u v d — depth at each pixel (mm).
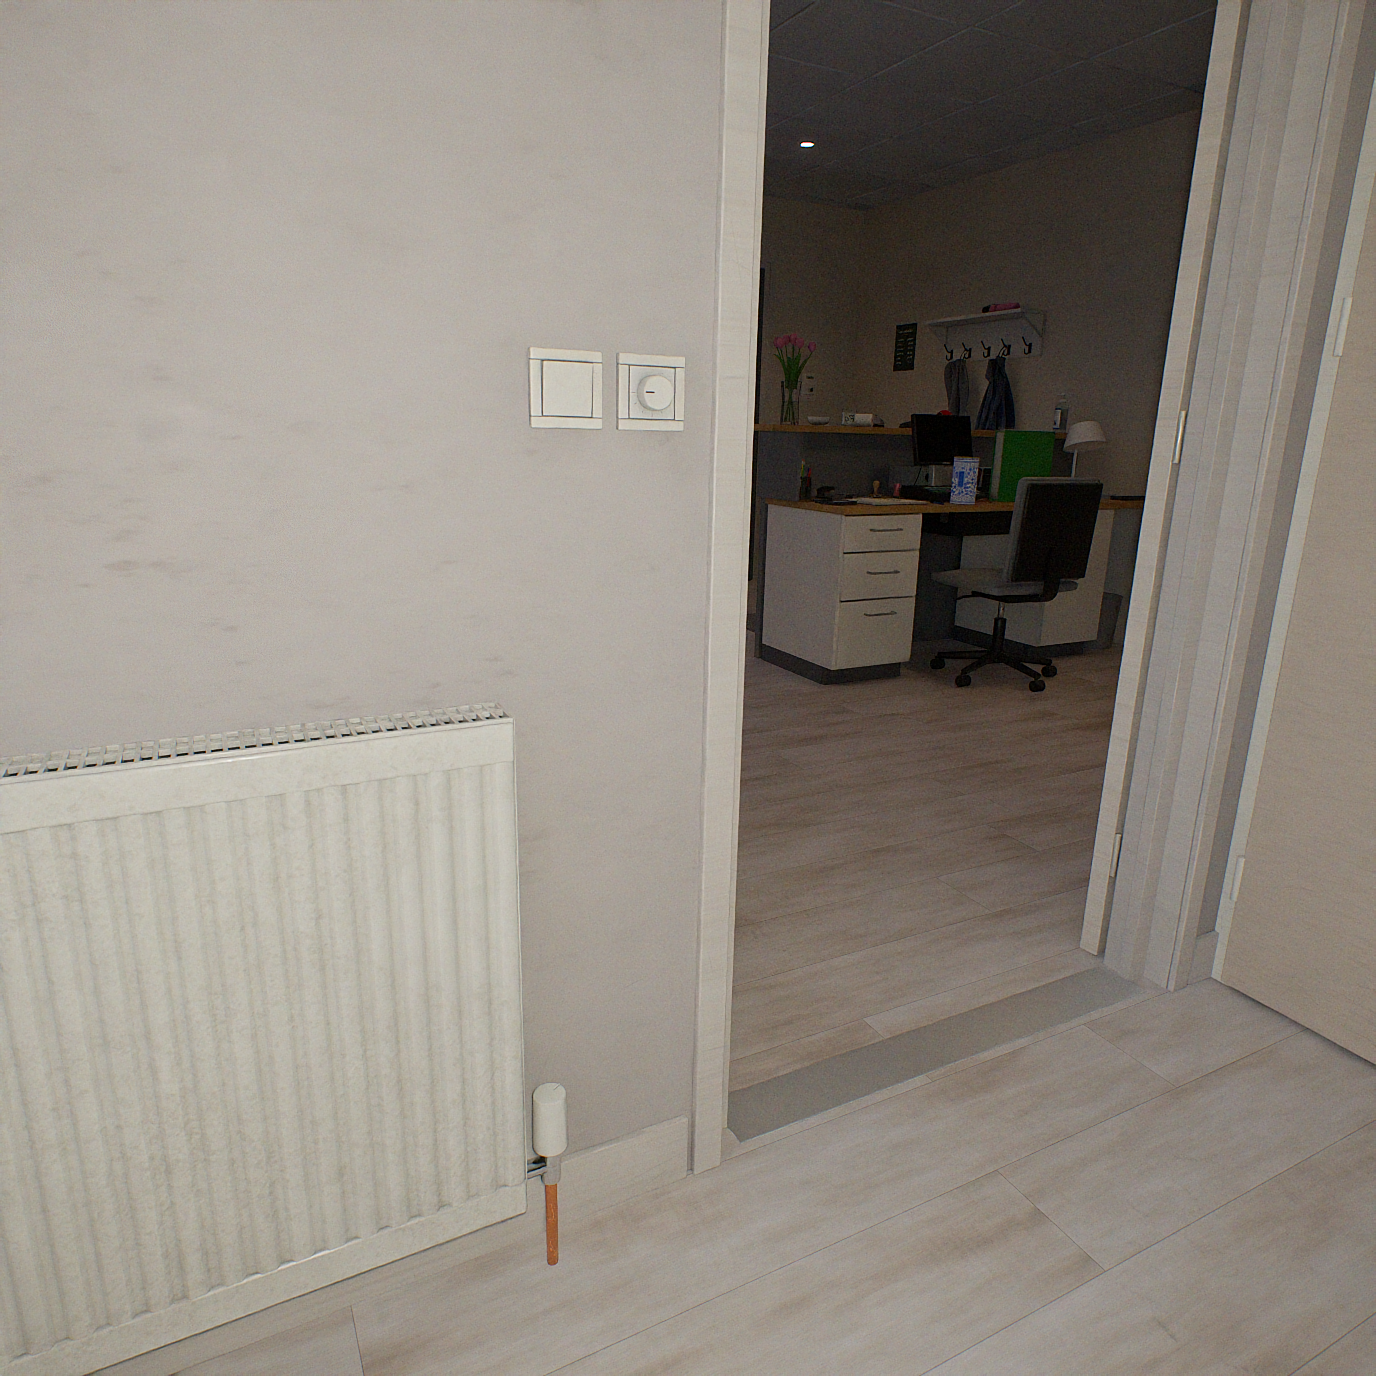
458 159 902
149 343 823
